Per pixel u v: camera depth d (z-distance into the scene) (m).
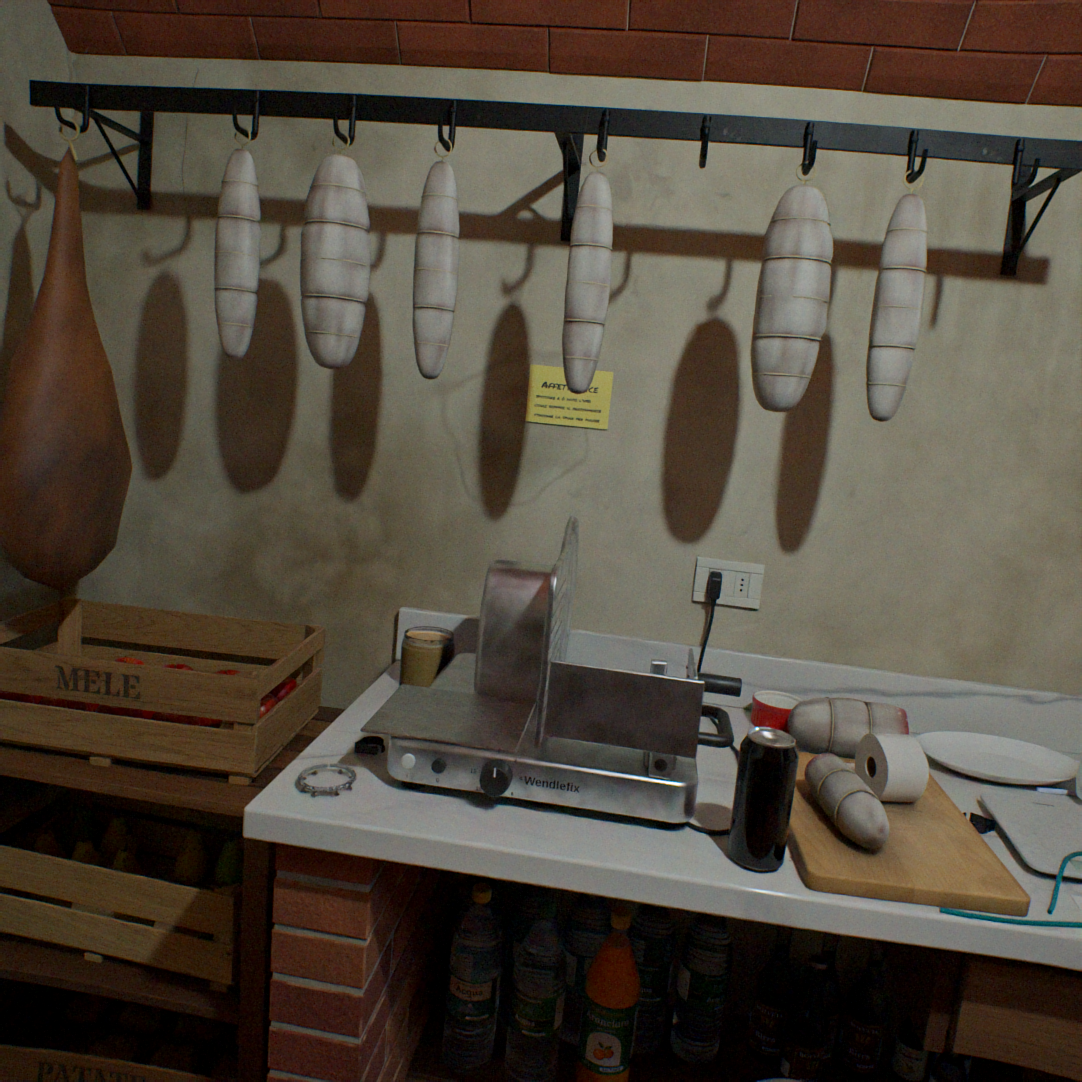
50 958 1.367
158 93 1.278
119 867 1.484
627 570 1.546
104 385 1.332
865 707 1.327
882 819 0.998
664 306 1.473
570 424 1.519
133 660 1.559
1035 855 1.049
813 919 0.947
